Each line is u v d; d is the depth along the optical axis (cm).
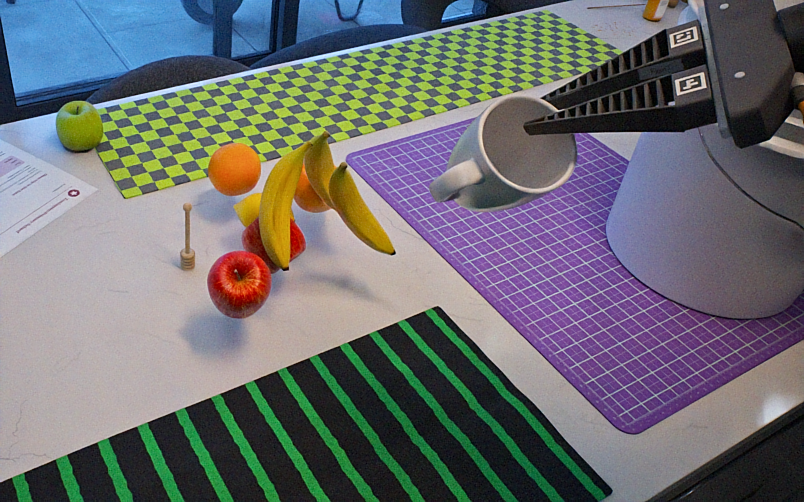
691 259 96.1
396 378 88.2
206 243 105.7
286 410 84.2
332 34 195.2
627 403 87.5
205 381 87.1
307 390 86.4
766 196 86.5
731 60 50.2
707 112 50.5
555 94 60.9
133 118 129.2
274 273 101.7
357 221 90.7
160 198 113.0
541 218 113.7
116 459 78.3
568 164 58.7
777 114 47.5
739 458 105.3
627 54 58.7
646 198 99.3
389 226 110.8
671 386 89.8
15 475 76.7
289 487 76.7
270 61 196.3
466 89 143.3
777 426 103.1
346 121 132.1
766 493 141.6
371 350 91.6
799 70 49.3
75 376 86.7
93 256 102.4
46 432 80.7
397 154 125.0
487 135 65.6
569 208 116.0
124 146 122.6
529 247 108.3
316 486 77.1
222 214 110.9
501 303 99.2
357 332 94.2
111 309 95.0
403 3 210.2
